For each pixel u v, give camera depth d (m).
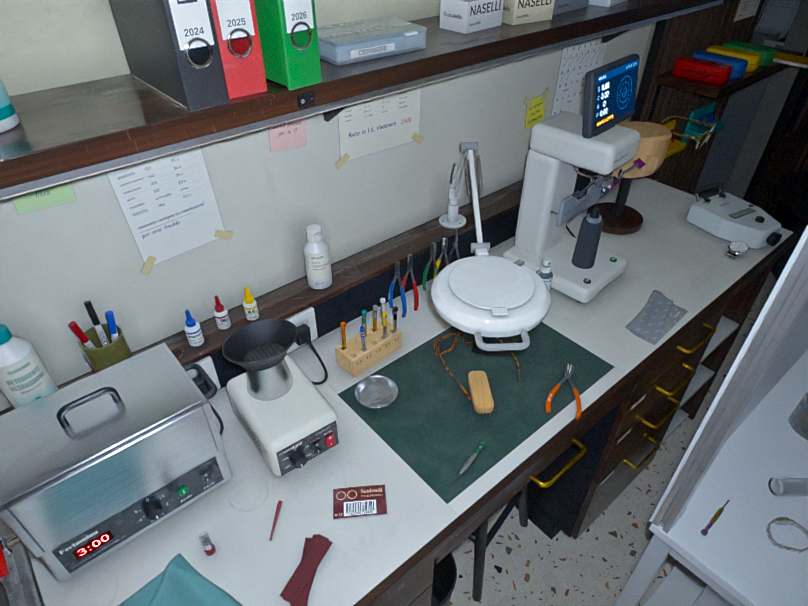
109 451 0.719
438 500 0.881
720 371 2.353
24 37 0.686
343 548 0.819
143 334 0.989
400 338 1.144
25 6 0.672
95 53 0.743
